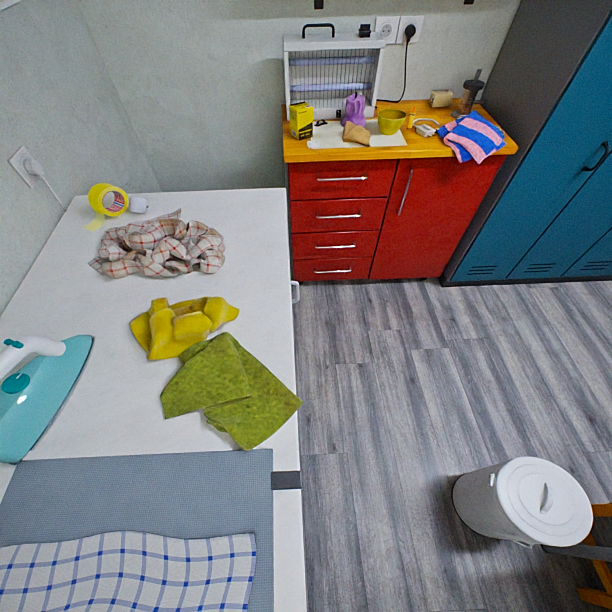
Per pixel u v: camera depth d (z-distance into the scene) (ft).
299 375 5.310
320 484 4.356
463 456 4.532
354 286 6.435
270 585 1.502
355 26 4.037
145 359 2.246
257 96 4.664
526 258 5.561
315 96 4.431
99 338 2.356
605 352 5.463
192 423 1.977
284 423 1.942
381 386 5.171
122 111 4.657
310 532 4.041
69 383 2.082
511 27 4.049
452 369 5.325
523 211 4.672
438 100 4.500
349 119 4.137
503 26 4.095
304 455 4.577
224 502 1.704
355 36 3.781
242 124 4.987
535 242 5.254
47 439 1.936
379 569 3.814
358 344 5.640
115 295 2.598
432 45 4.234
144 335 2.345
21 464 1.834
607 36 2.954
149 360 2.241
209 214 3.203
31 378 1.907
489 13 3.981
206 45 4.140
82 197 3.415
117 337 2.359
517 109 4.028
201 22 3.947
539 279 6.282
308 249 5.409
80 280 2.703
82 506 1.705
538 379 5.195
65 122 3.432
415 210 4.791
